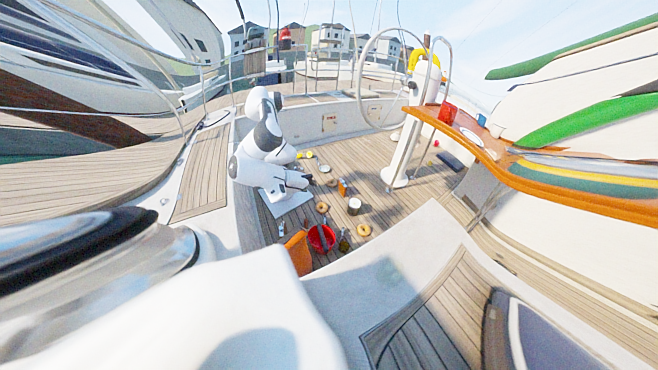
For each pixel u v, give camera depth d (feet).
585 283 2.181
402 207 3.656
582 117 1.584
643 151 1.700
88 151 8.014
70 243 0.570
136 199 1.494
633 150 1.714
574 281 2.225
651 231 1.827
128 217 0.644
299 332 0.366
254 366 0.314
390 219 3.380
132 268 0.697
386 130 4.011
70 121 6.298
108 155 5.682
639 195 0.844
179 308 0.383
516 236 2.404
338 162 4.878
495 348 0.763
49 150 7.760
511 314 0.845
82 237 0.582
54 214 1.277
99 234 0.590
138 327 0.373
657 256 1.875
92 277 0.638
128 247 0.655
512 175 0.986
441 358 0.736
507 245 2.545
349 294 1.127
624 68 1.660
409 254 1.427
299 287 0.550
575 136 1.807
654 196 0.838
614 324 1.995
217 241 1.326
